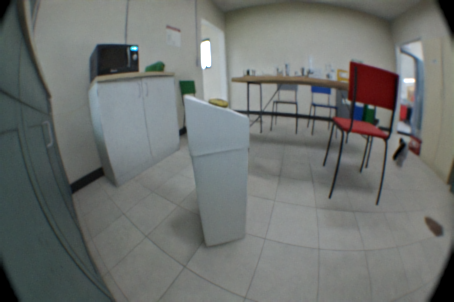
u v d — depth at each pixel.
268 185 1.070
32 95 0.145
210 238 0.616
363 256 0.364
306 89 3.043
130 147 1.169
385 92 0.453
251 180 1.152
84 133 1.001
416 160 0.750
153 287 0.410
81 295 0.088
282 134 2.195
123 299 0.314
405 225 0.304
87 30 0.777
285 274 0.456
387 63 1.633
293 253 0.541
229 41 3.562
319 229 0.623
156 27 1.621
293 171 1.209
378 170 0.926
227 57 3.734
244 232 0.659
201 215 0.564
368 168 1.010
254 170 1.290
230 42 3.559
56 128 0.690
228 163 0.526
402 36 0.858
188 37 2.275
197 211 0.869
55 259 0.077
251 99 3.786
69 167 0.842
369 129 0.659
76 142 0.918
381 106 0.500
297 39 2.767
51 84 0.567
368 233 0.456
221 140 0.492
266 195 0.967
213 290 0.431
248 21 3.153
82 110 0.952
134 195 0.989
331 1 1.885
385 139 0.533
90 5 0.683
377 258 0.301
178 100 2.306
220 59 3.698
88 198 0.862
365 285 0.237
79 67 0.826
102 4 0.810
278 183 1.078
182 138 2.287
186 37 2.229
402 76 3.047
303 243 0.576
